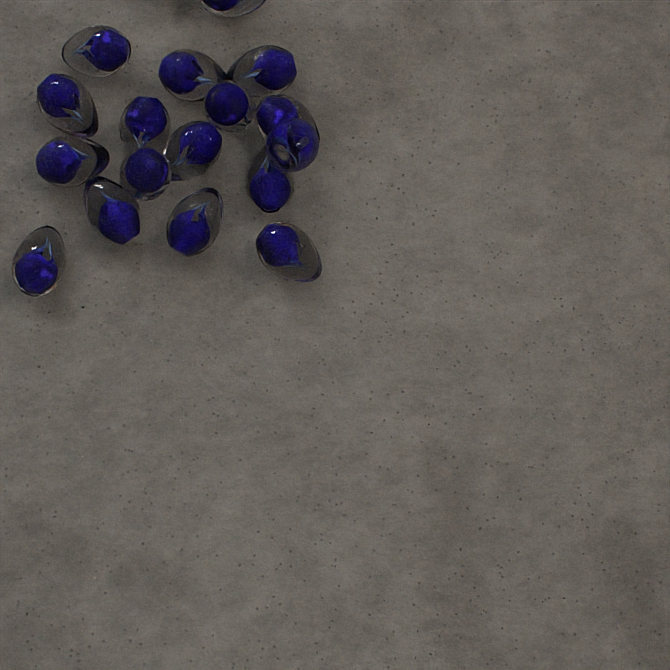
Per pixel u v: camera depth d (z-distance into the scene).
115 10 1.700
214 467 1.571
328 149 1.666
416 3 1.715
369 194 1.654
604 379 1.610
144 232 1.634
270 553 1.550
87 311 1.610
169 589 1.538
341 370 1.602
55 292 1.614
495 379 1.606
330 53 1.695
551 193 1.662
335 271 1.630
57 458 1.568
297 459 1.576
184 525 1.555
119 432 1.577
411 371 1.605
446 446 1.585
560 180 1.666
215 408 1.587
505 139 1.676
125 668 1.516
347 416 1.590
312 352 1.606
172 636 1.526
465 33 1.707
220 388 1.593
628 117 1.688
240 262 1.629
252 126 1.670
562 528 1.567
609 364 1.614
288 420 1.587
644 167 1.673
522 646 1.535
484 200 1.657
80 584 1.536
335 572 1.548
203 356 1.601
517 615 1.543
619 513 1.573
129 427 1.579
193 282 1.622
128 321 1.608
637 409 1.602
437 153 1.669
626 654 1.536
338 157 1.664
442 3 1.716
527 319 1.624
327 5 1.710
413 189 1.657
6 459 1.566
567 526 1.568
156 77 1.681
